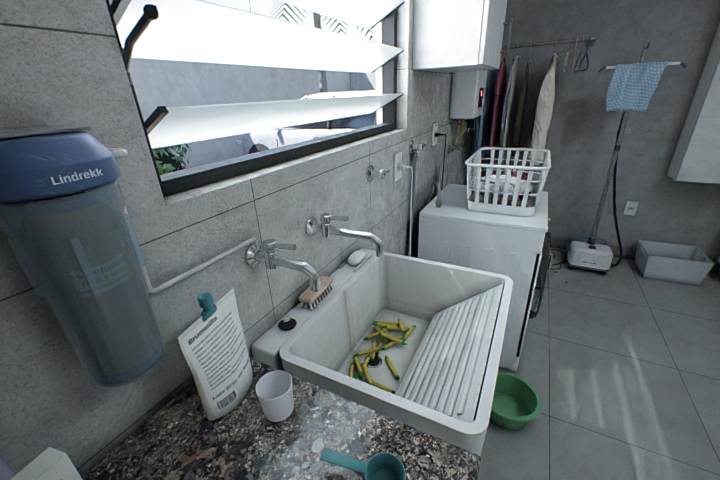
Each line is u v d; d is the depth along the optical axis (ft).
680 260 7.884
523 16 8.409
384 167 4.480
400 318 4.094
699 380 5.476
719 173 7.301
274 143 19.278
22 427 1.433
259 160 2.641
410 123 5.105
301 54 3.112
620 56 7.851
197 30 2.075
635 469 4.264
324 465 1.625
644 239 9.008
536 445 4.601
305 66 3.436
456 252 5.383
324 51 3.290
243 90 24.766
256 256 2.460
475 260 5.281
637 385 5.437
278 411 1.807
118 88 1.552
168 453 1.712
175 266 1.957
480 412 1.999
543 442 4.635
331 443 1.725
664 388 5.363
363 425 1.811
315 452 1.686
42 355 1.455
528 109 9.119
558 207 9.695
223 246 2.251
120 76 1.551
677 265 7.961
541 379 5.627
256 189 2.440
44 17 1.291
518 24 8.517
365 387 2.203
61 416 1.557
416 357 3.242
